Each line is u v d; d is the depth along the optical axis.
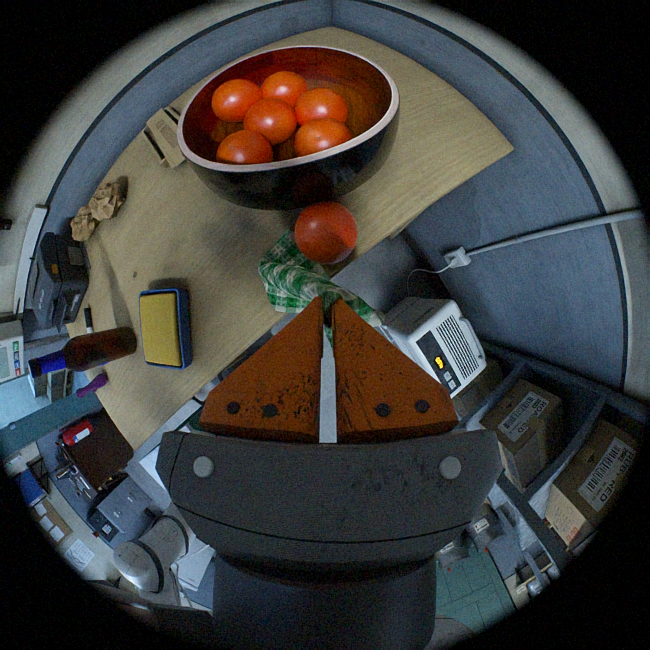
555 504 0.197
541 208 0.262
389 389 0.063
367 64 0.125
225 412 0.059
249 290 0.290
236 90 0.146
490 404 0.635
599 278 0.180
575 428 0.382
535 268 0.393
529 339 0.574
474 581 0.643
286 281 0.178
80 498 0.895
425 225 0.810
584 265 0.215
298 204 0.217
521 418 0.486
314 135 0.172
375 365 0.072
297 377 0.070
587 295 0.237
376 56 0.194
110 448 1.213
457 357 0.645
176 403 0.329
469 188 0.444
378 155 0.175
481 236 0.544
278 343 0.085
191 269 0.290
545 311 0.429
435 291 1.114
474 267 0.691
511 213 0.365
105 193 0.218
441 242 0.793
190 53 0.125
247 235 0.279
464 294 0.892
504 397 0.620
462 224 0.593
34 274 0.170
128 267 0.296
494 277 0.609
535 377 0.619
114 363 0.330
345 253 0.228
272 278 0.216
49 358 0.130
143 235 0.285
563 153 0.113
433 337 0.640
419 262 1.096
